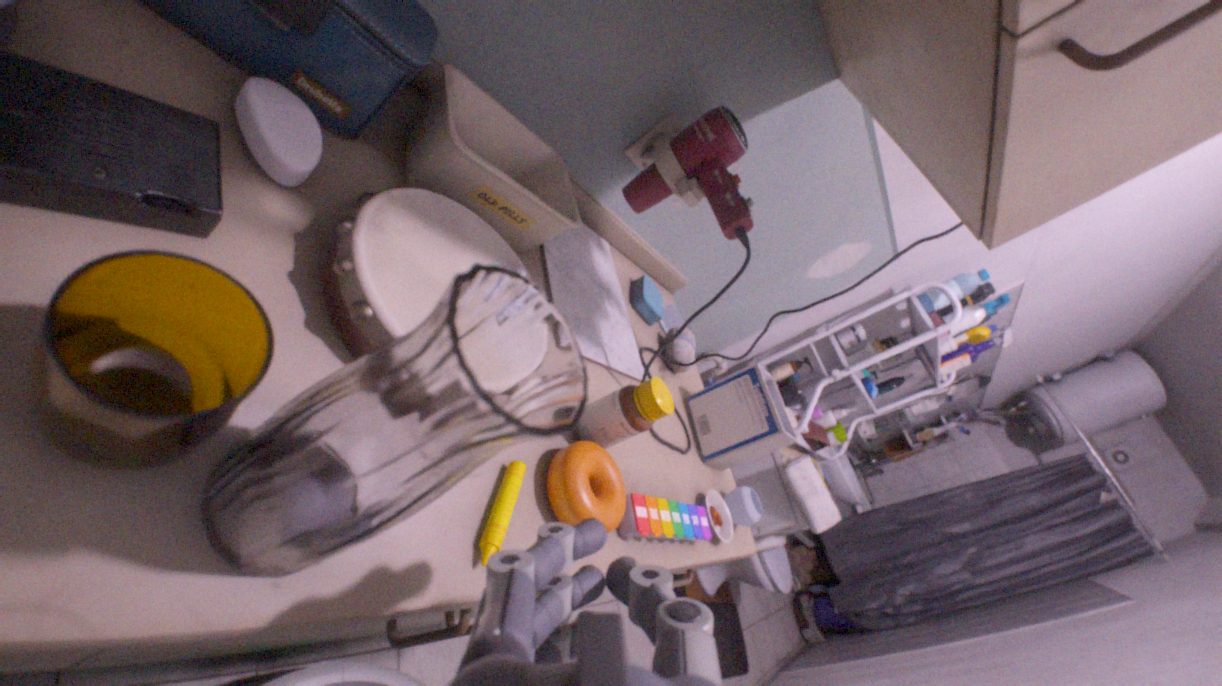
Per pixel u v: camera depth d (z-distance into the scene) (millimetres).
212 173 255
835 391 1905
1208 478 2466
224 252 271
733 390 768
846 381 1936
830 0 515
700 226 906
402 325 304
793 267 1105
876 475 3788
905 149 565
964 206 480
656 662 190
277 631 216
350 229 314
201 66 308
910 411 2406
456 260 385
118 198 211
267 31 316
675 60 603
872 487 3775
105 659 443
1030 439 3240
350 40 335
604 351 630
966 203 471
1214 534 2244
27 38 211
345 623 244
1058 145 352
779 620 2846
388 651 982
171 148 238
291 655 831
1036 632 1845
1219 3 211
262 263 289
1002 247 1248
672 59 601
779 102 694
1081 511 2434
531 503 395
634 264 936
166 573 184
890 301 1267
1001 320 1741
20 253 182
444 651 1086
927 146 490
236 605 200
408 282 327
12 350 168
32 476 159
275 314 282
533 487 407
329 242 343
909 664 1988
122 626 164
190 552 195
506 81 579
